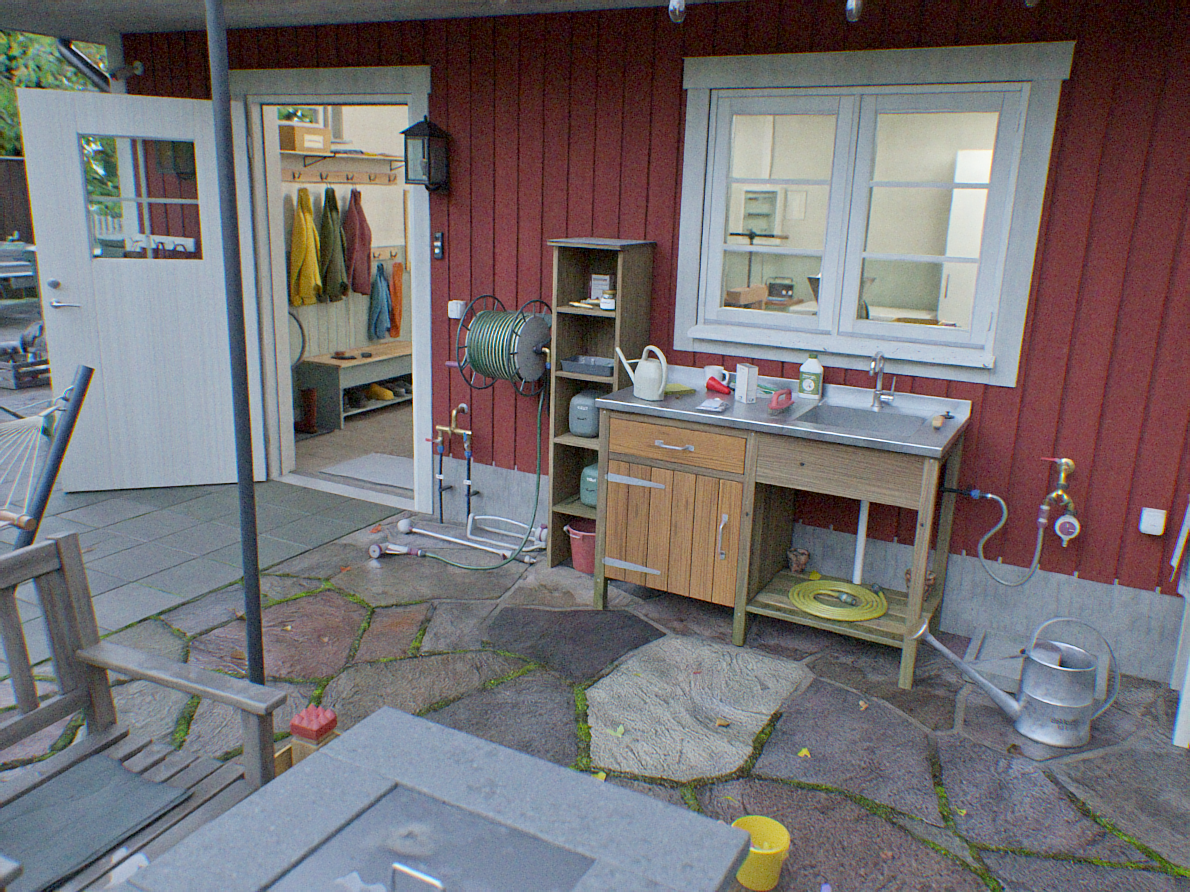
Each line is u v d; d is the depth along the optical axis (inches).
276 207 217.72
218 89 96.01
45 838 78.96
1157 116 132.35
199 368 213.81
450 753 74.67
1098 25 133.04
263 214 213.76
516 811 68.10
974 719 133.27
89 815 81.89
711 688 138.74
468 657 145.38
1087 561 147.28
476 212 185.72
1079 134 136.53
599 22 166.69
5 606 86.20
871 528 161.81
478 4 164.85
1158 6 129.63
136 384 210.94
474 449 197.58
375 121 289.27
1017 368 145.93
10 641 86.54
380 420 284.31
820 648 151.91
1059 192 139.06
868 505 156.31
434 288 194.03
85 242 201.50
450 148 185.52
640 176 168.38
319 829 65.73
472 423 196.96
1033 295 143.28
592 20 166.81
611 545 159.07
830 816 111.52
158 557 179.46
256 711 83.55
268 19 190.24
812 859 104.38
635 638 153.09
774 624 159.61
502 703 133.03
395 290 302.84
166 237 225.84
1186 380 136.57
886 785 117.75
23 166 488.84
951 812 113.29
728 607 165.45
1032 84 137.62
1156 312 136.55
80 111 195.66
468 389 195.18
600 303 169.76
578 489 184.42
